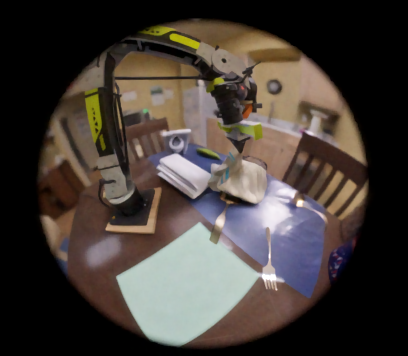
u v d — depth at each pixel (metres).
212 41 0.777
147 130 0.650
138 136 0.621
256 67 0.953
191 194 0.312
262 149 1.295
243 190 0.295
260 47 0.529
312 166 0.722
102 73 0.059
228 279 0.152
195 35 0.613
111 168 0.169
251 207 0.298
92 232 0.211
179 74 1.516
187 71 1.486
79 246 0.159
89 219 0.248
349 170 0.178
